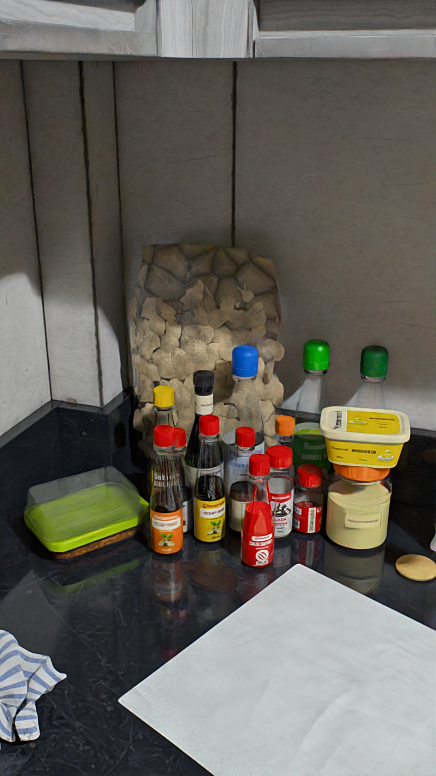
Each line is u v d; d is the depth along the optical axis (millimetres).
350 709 772
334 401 1142
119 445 1206
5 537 1054
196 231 1118
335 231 1049
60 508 1055
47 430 1165
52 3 501
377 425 978
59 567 991
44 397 1187
